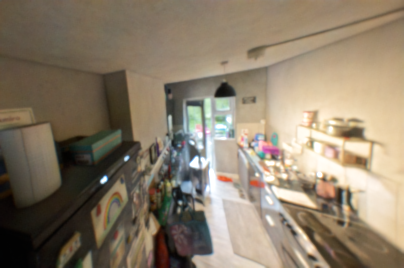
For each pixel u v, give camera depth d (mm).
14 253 379
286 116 2352
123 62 1084
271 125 2818
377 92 1314
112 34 611
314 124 1849
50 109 943
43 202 441
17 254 374
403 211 1257
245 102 3128
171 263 1402
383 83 1284
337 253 1212
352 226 1407
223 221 2443
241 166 3048
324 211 1547
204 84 3402
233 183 3268
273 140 2697
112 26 547
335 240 1293
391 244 1304
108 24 530
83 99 1193
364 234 1353
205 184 3010
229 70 2655
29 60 852
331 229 1371
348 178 1542
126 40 687
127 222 700
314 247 1236
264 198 2095
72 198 434
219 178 3470
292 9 651
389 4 887
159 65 1355
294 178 2012
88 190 480
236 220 2438
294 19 766
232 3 509
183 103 3740
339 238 1309
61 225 398
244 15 611
